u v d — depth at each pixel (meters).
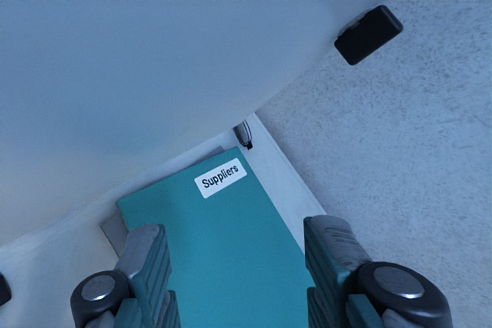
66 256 0.317
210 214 0.414
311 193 0.558
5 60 0.053
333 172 0.544
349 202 0.542
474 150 0.405
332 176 0.548
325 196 0.571
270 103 0.590
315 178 0.573
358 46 0.202
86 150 0.119
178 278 0.351
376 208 0.512
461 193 0.428
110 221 0.349
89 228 0.341
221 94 0.167
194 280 0.359
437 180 0.440
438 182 0.440
